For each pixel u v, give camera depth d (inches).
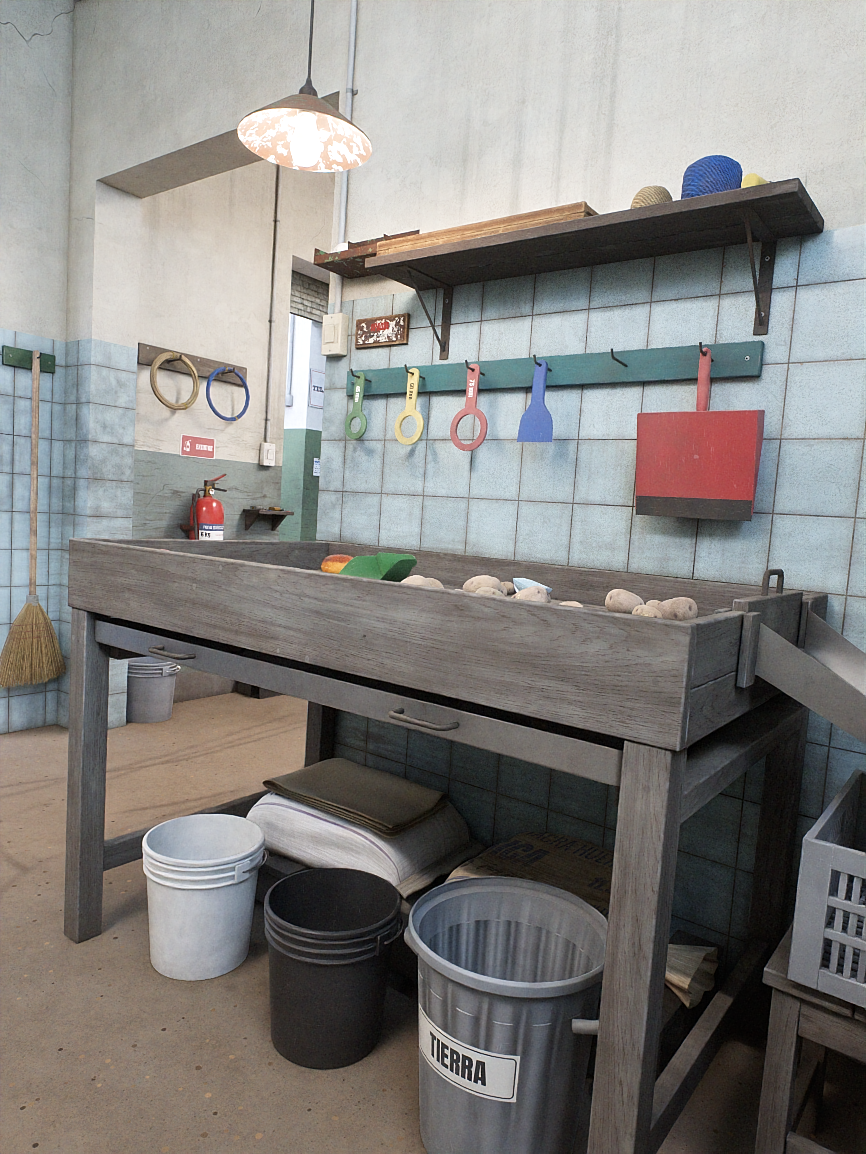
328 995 54.26
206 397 145.32
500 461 77.68
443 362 81.45
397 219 84.49
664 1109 43.12
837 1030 40.48
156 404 140.17
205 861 62.70
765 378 62.59
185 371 143.20
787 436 61.75
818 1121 52.59
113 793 103.16
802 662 41.71
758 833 61.48
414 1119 51.28
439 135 80.83
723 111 63.86
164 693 136.54
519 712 40.49
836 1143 51.63
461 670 42.60
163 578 58.72
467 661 42.34
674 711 35.57
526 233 65.32
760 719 54.66
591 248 66.57
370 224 86.79
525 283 75.35
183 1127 49.39
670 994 57.73
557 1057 45.04
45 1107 50.25
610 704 37.43
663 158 66.94
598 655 37.72
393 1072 55.44
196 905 63.26
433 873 70.89
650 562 68.78
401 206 84.10
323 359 337.04
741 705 43.23
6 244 117.40
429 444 82.88
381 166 85.58
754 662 42.33
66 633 128.75
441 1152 47.13
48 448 125.64
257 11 96.60
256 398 157.92
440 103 80.63
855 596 59.24
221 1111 50.88
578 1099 47.27
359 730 90.23
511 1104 44.83
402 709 46.04
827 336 59.82
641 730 36.54
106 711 68.27
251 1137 48.96
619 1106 38.00
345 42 88.13
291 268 161.56
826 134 59.42
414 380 80.23
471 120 78.43
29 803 98.11
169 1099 51.60
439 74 80.58
